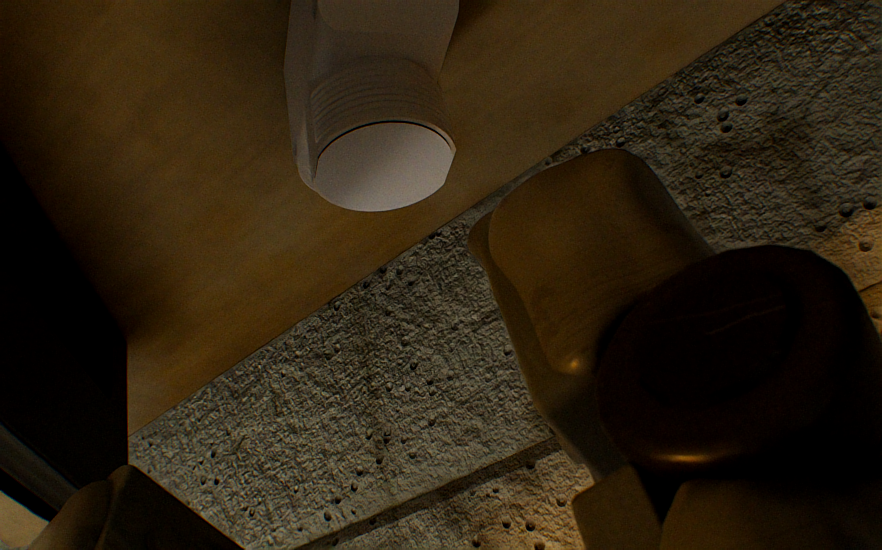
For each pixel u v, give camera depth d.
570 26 0.133
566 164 0.058
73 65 0.119
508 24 0.130
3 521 0.150
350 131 0.095
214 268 0.172
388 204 0.108
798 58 0.190
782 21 0.195
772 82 0.192
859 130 0.176
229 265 0.172
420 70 0.102
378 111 0.095
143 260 0.164
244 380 0.296
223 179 0.148
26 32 0.112
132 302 0.176
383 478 0.239
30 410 0.126
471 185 0.164
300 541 0.258
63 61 0.118
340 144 0.097
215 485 0.291
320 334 0.275
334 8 0.095
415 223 0.172
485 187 0.166
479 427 0.222
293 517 0.260
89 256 0.160
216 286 0.177
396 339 0.251
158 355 0.198
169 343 0.194
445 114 0.102
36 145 0.131
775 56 0.194
